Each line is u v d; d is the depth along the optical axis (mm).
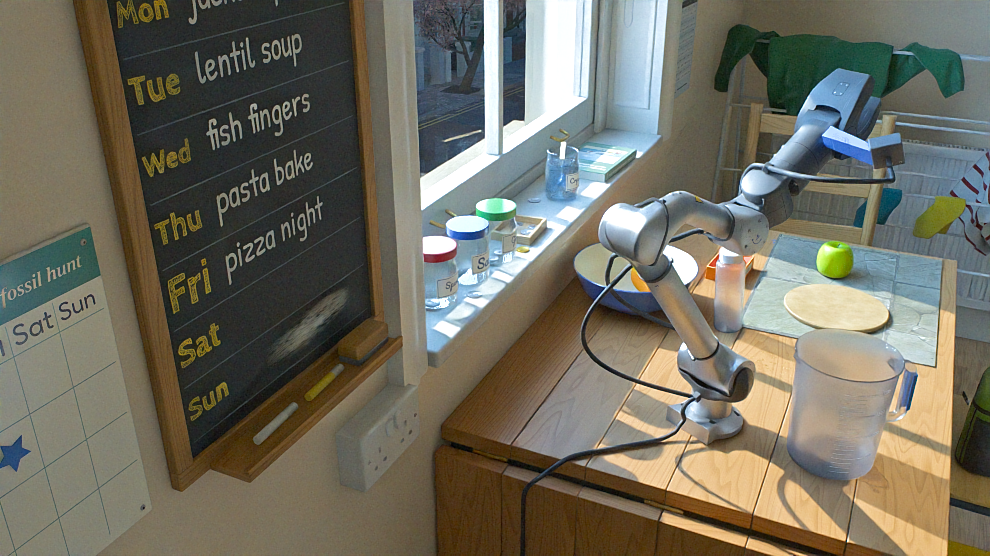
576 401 1509
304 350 1044
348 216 1075
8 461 702
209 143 838
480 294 1488
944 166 2937
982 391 1795
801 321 1745
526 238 1665
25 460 718
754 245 1297
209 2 803
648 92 2263
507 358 1634
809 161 1323
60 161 703
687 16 2399
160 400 841
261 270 944
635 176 2237
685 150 2690
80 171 721
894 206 2672
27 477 723
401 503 1376
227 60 838
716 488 1307
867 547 1199
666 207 1154
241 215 898
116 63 716
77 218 728
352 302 1120
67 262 719
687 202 1190
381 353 1097
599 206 1910
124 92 737
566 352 1653
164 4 757
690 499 1293
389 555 1372
